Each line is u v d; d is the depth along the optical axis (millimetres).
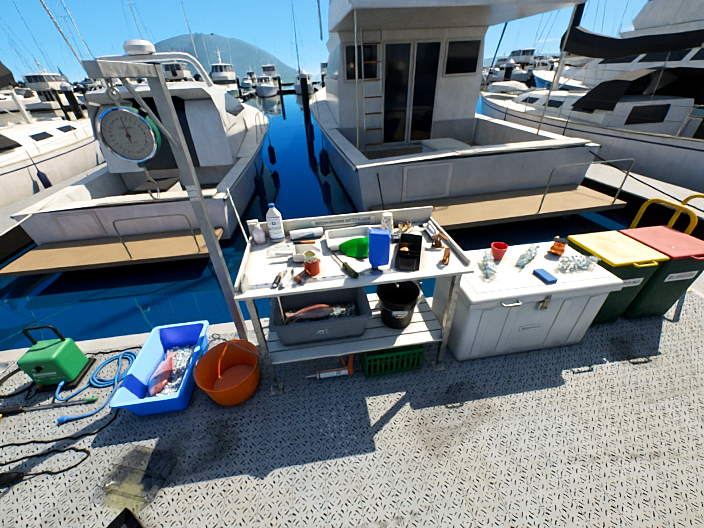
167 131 1424
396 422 1718
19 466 1606
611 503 1361
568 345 2131
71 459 1625
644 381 1867
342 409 1799
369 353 2138
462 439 1624
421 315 2042
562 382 1897
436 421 1728
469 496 1407
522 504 1372
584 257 2038
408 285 1986
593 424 1660
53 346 1947
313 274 1508
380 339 1875
